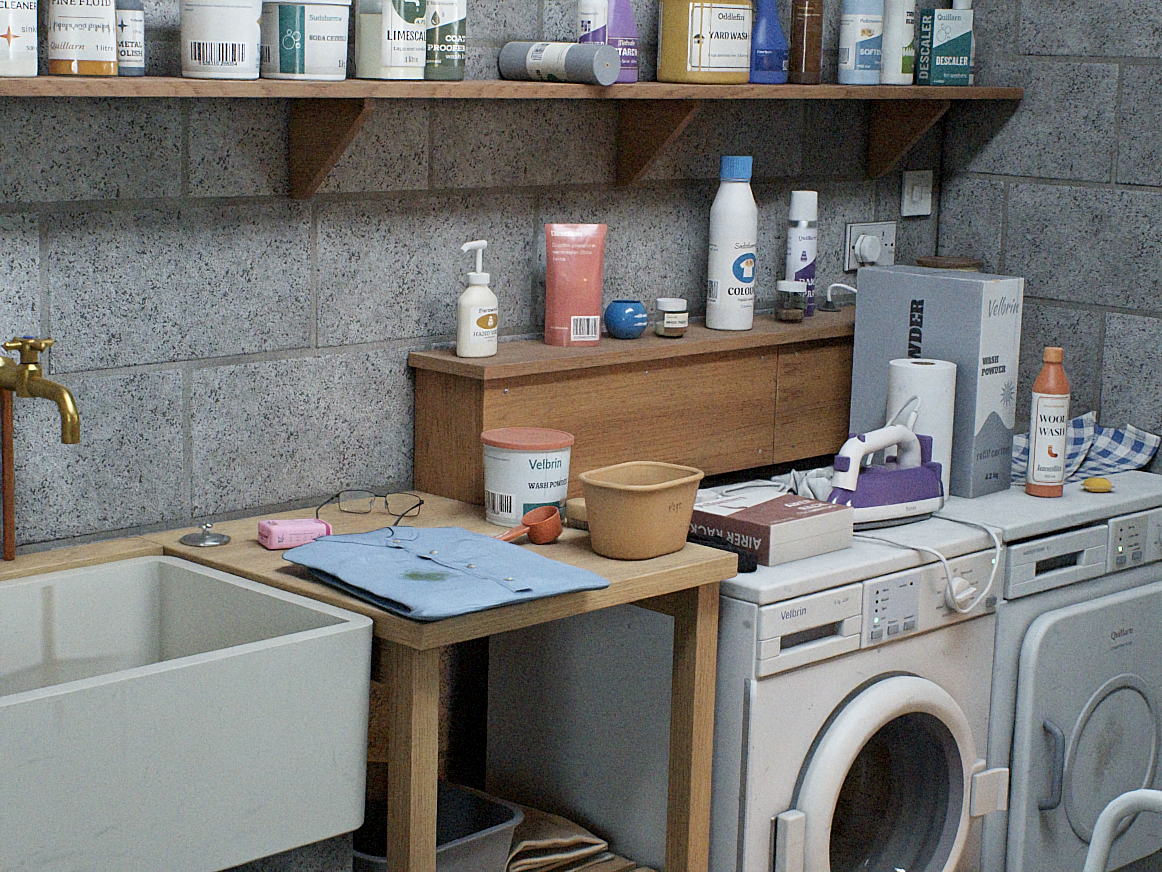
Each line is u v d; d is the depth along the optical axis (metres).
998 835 3.593
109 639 2.903
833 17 3.966
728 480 3.768
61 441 2.741
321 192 3.185
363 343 3.284
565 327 3.456
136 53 2.843
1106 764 3.725
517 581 2.717
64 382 2.921
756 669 3.060
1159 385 3.990
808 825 3.144
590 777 3.311
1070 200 4.079
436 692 2.690
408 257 3.321
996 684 3.524
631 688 3.231
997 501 3.659
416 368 3.358
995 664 3.516
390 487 3.365
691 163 3.750
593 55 3.254
